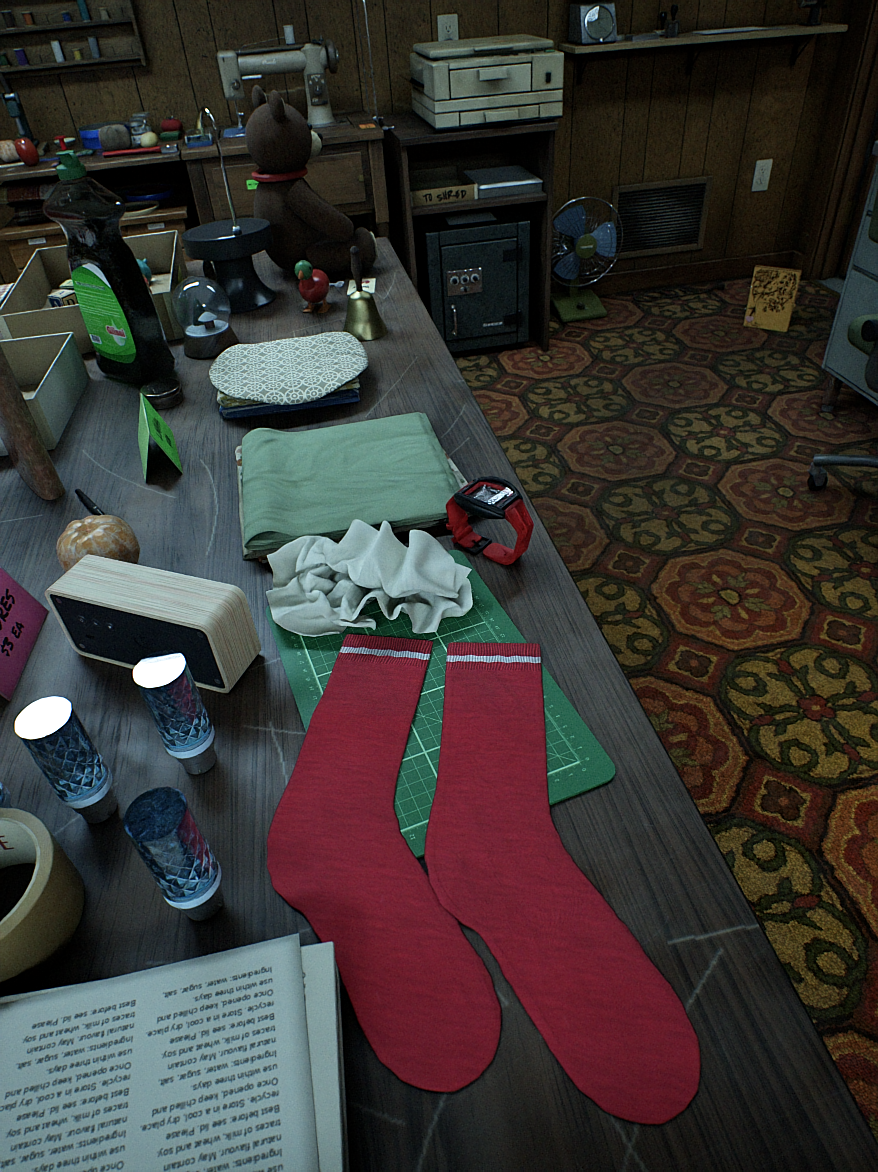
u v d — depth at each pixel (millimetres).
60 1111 339
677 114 2816
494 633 594
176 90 2460
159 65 2409
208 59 2426
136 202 2399
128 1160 323
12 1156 327
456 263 2552
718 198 3046
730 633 1617
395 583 602
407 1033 377
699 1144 336
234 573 677
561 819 468
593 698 541
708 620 1652
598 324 2955
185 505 767
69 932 424
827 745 1382
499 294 2649
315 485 752
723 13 2637
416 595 629
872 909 1146
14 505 788
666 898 425
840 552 1802
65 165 854
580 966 397
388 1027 380
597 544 1882
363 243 1260
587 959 399
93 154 2271
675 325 2904
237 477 801
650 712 1466
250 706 554
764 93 2830
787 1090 350
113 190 2601
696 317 2953
